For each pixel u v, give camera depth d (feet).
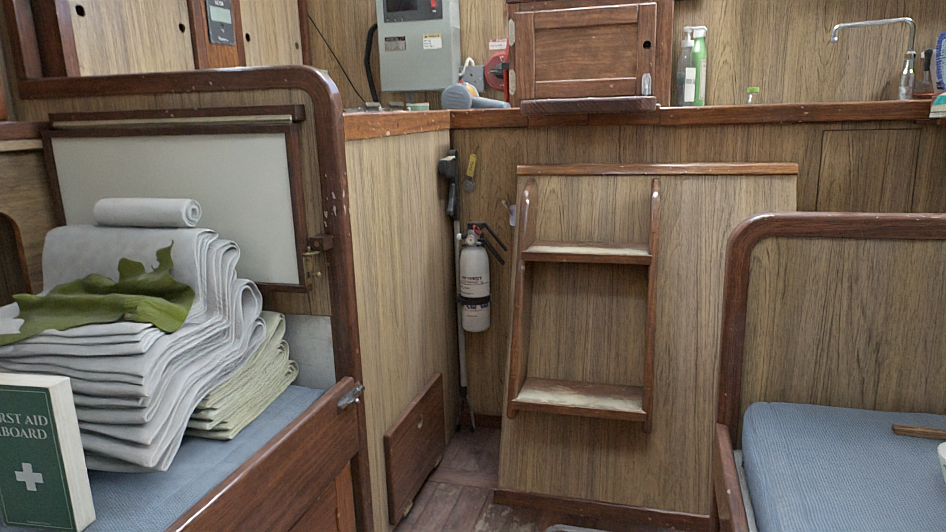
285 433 3.405
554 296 5.398
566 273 5.399
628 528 4.907
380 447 4.669
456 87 5.978
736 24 6.165
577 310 5.330
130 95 4.139
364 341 4.348
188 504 2.908
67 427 2.610
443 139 5.782
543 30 5.870
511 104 6.144
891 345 3.246
